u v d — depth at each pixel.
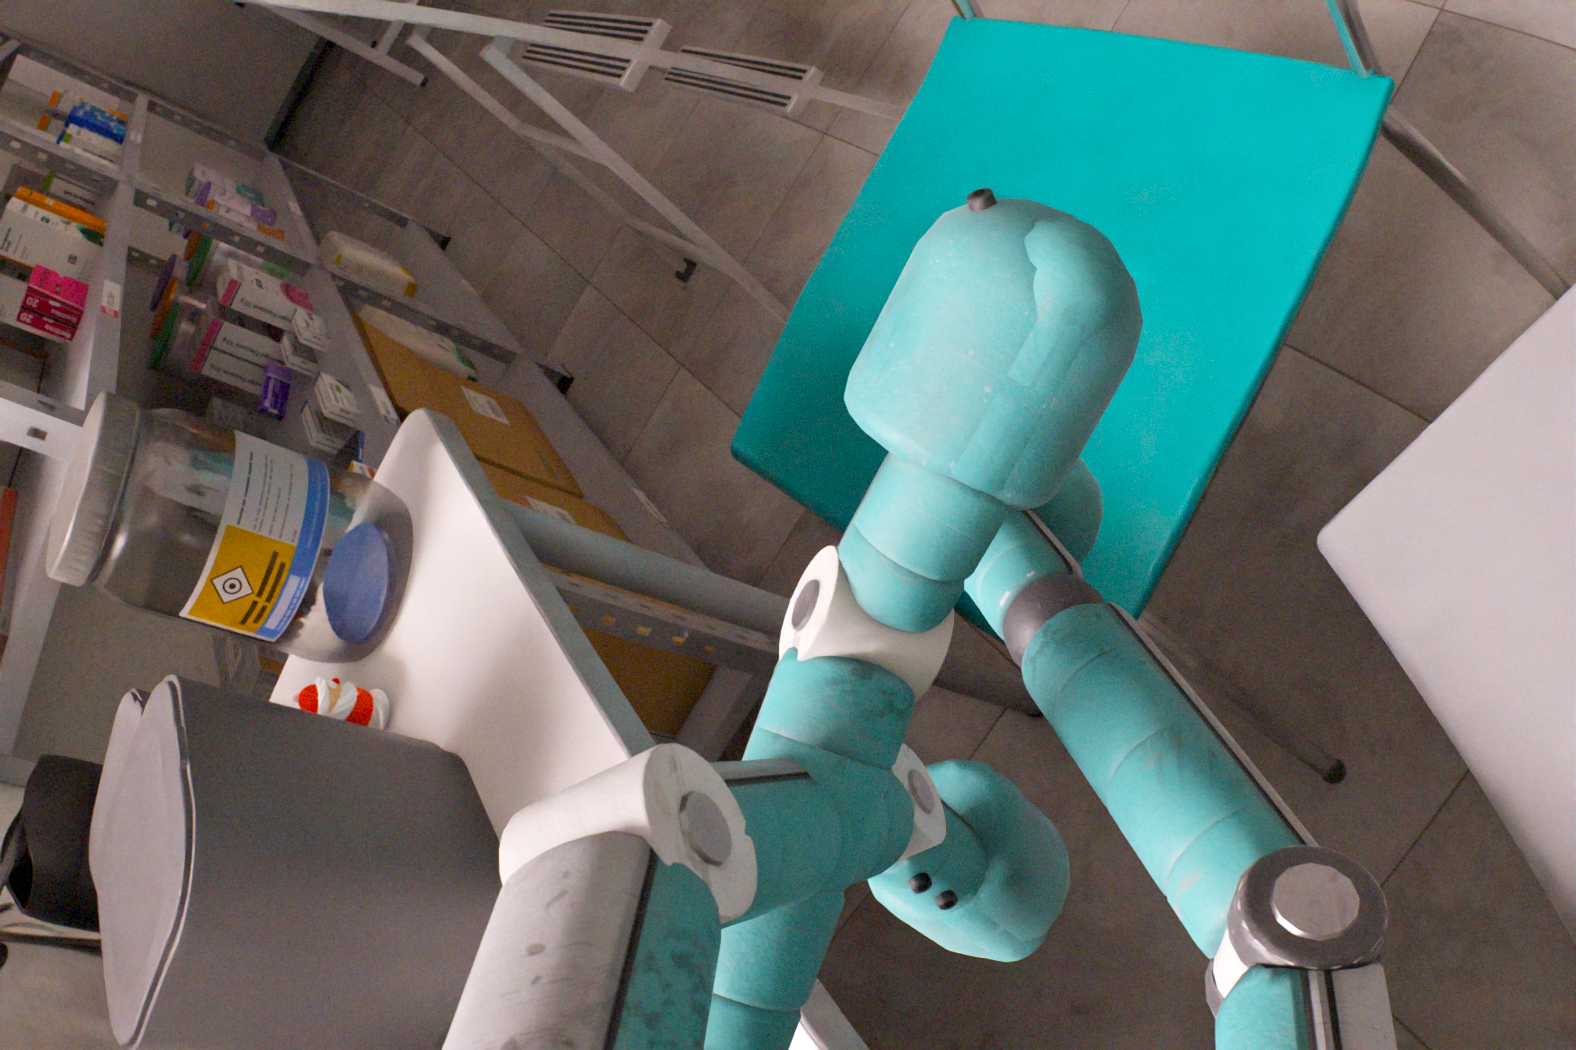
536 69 1.594
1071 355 0.097
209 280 1.790
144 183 1.600
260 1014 0.415
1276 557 1.043
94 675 1.162
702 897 0.075
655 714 1.379
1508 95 0.962
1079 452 0.107
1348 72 0.623
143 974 0.392
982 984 1.128
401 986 0.447
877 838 0.111
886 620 0.106
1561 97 0.916
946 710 1.280
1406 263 1.016
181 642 1.335
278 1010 0.419
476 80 3.173
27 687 0.895
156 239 2.765
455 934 0.455
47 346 1.678
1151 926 1.016
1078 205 0.765
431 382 1.770
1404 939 0.836
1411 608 0.526
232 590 0.587
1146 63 0.751
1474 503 0.511
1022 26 0.853
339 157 4.125
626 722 0.485
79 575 0.546
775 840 0.090
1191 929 0.096
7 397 0.779
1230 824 0.096
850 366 0.884
